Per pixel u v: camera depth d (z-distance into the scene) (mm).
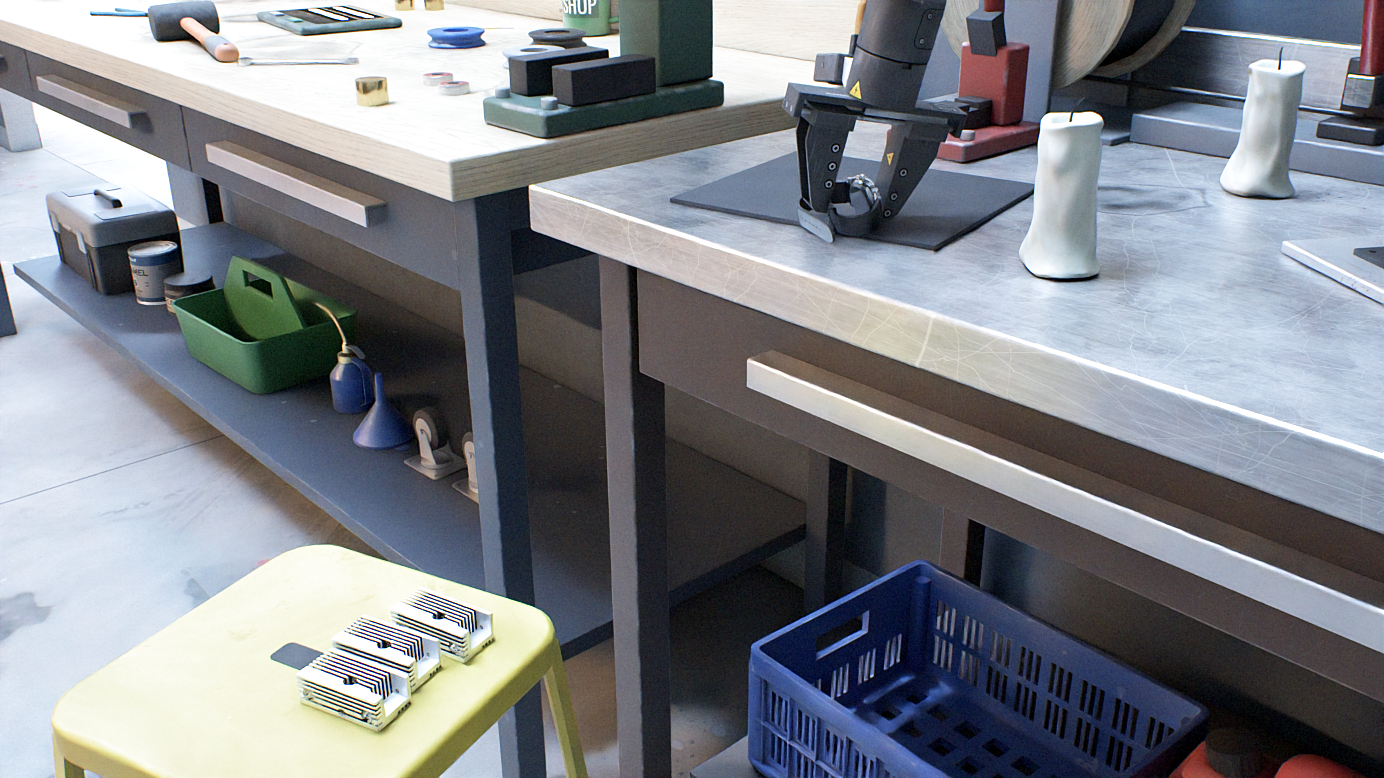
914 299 883
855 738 1305
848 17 1736
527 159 1340
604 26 2049
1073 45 1321
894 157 1019
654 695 1397
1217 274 928
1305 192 1135
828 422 1045
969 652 1557
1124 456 840
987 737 1514
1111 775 1431
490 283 1404
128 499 2497
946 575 1554
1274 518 772
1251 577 761
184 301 2673
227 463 2637
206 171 1921
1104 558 875
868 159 1263
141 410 2885
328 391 2505
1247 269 938
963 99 1302
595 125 1394
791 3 1806
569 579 1865
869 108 986
